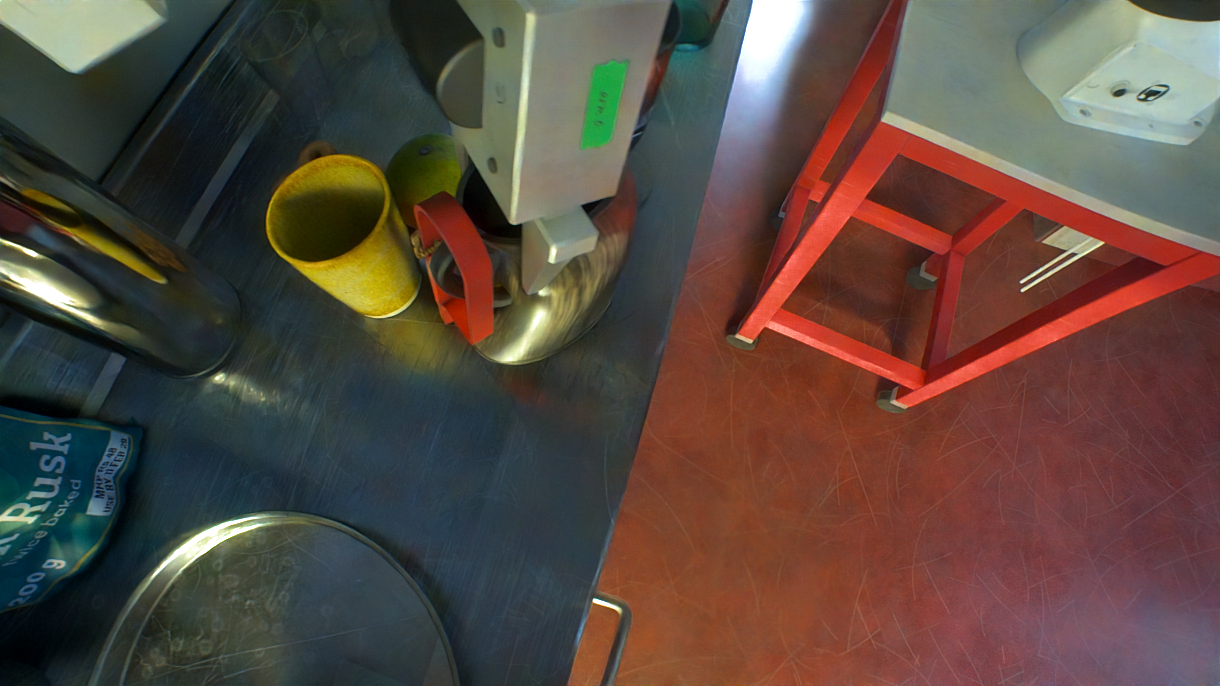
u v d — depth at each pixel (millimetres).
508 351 391
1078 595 1091
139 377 405
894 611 1095
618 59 163
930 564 1126
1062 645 1058
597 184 213
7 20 91
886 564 1129
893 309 1335
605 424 391
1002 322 1320
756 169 1477
